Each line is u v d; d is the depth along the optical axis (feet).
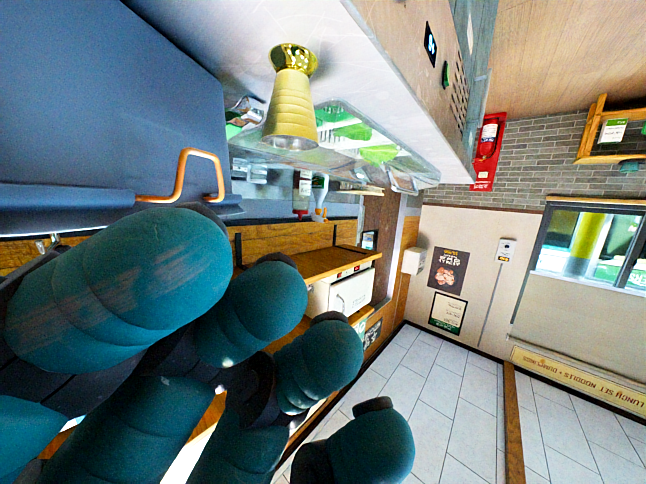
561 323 6.125
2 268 1.278
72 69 0.318
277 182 2.777
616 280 5.526
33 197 0.262
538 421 5.268
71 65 0.316
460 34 1.322
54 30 0.294
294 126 0.528
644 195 4.844
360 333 4.100
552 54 3.608
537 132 6.032
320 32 0.452
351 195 4.471
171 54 0.482
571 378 6.138
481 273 7.555
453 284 8.269
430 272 8.841
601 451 4.558
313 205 3.639
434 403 5.741
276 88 0.537
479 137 6.996
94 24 0.339
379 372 6.806
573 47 3.392
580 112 5.382
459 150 1.473
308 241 3.562
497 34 3.330
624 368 5.330
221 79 0.669
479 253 7.523
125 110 0.400
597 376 5.745
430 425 5.123
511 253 6.707
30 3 0.268
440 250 8.454
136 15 0.402
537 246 6.486
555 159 5.856
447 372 6.905
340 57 0.533
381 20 0.460
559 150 5.769
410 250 7.980
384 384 6.336
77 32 0.319
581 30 3.053
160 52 0.456
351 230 4.539
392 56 0.527
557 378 6.367
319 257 3.260
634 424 5.203
